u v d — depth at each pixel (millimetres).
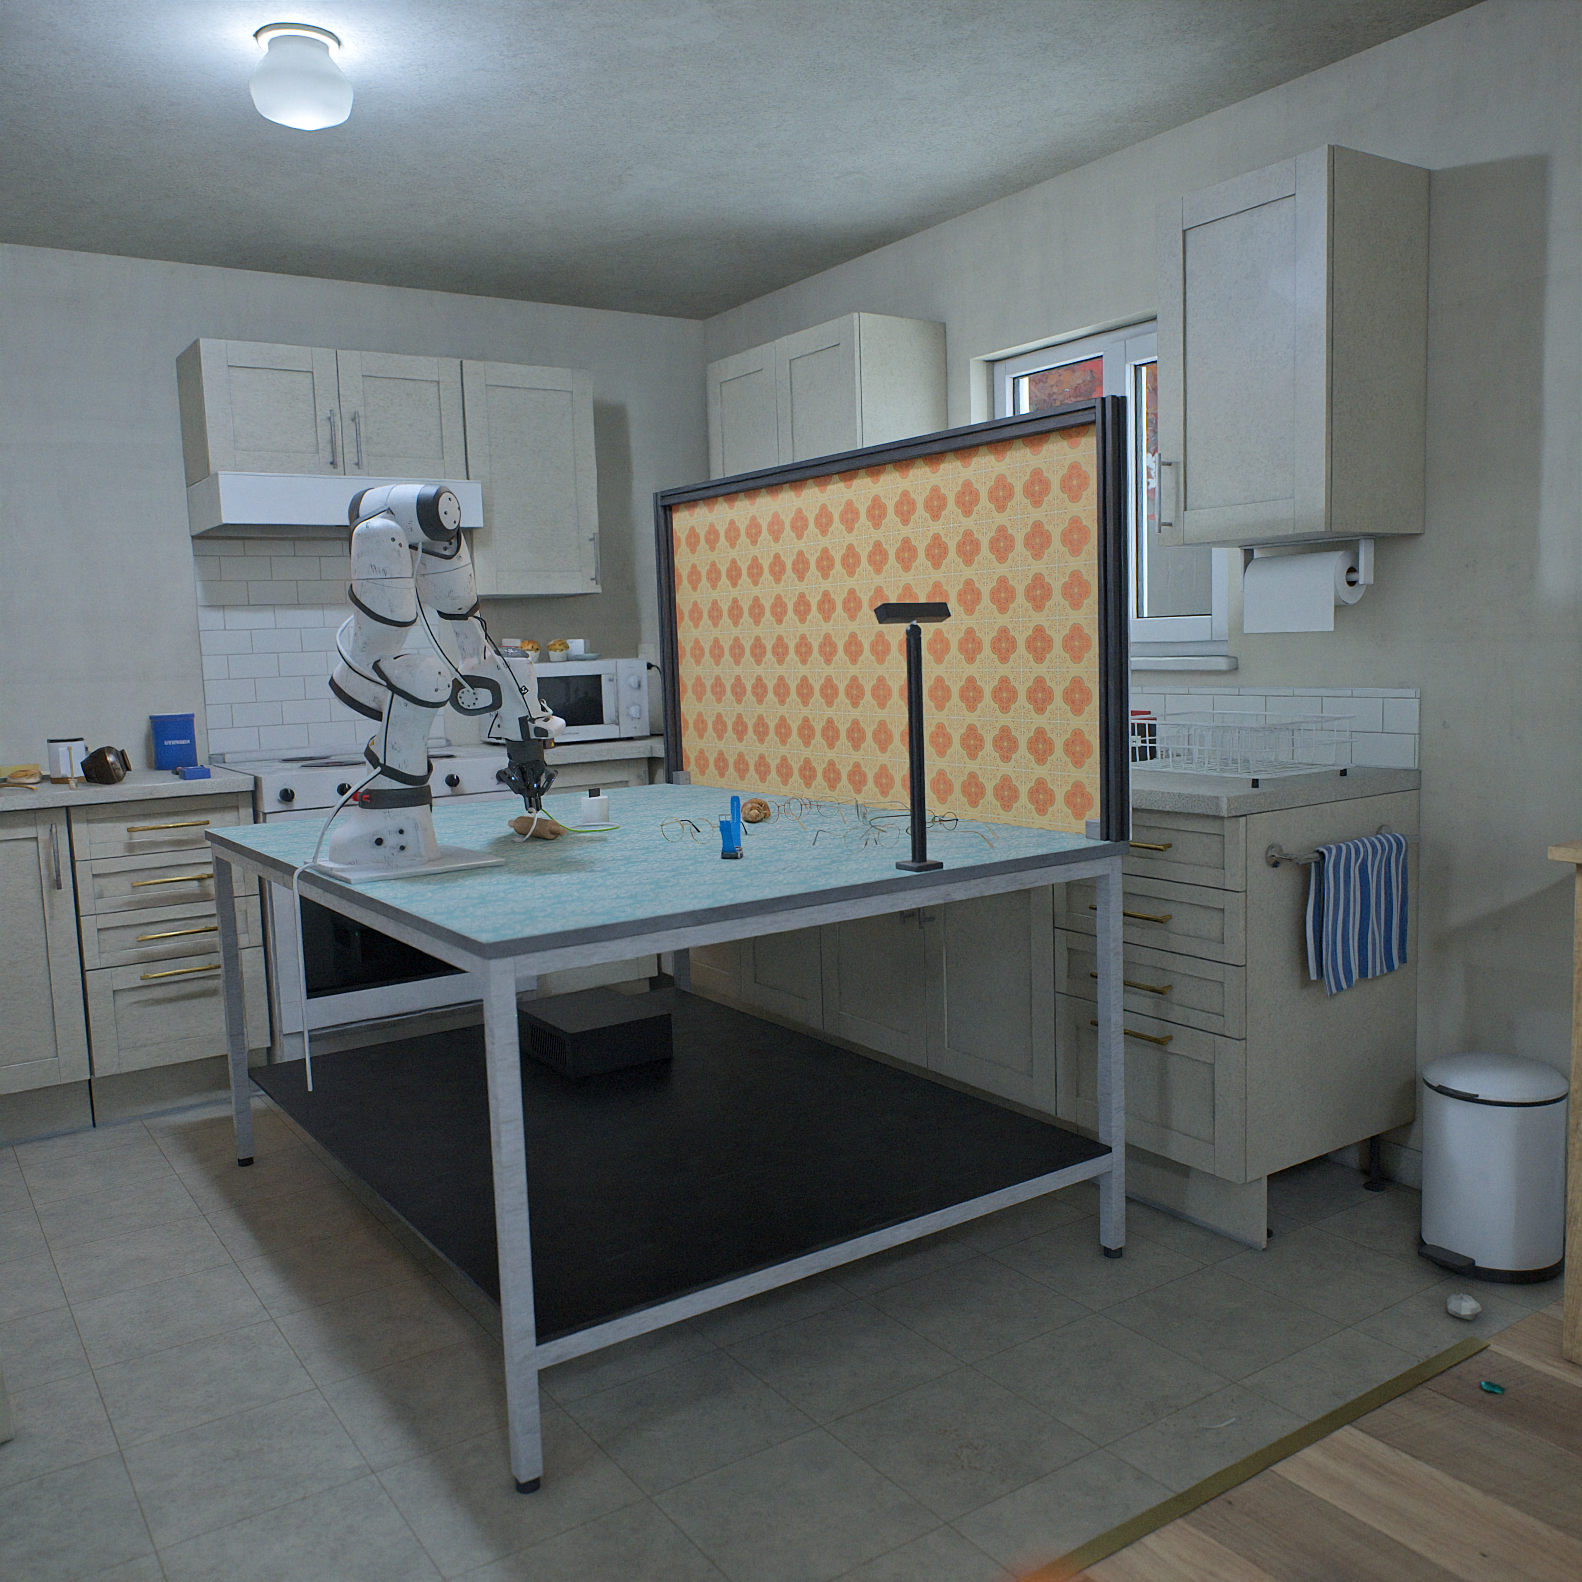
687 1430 2207
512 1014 1986
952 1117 2920
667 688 4000
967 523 2968
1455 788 2894
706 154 3400
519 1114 2003
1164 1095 2867
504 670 2769
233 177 3447
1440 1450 2086
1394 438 2817
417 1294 2706
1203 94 3125
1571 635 2673
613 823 3155
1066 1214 2972
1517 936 2814
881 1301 2612
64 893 3597
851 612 3326
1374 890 2759
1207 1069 2768
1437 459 2863
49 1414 2319
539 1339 2047
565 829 2916
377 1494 2067
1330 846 2674
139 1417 2300
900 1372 2359
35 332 3976
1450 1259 2606
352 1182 3290
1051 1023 3114
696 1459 2128
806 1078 3212
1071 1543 1902
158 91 2911
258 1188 3273
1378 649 3011
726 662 3803
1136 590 3685
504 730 2888
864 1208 2472
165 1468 2153
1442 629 2887
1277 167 2732
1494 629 2796
